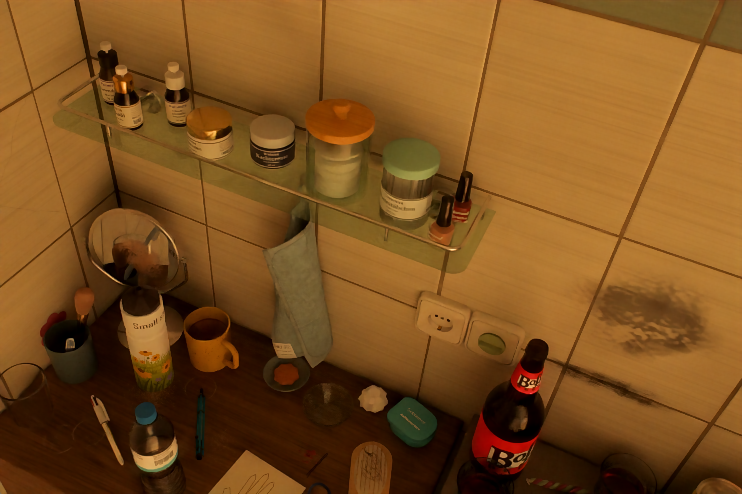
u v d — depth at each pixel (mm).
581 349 1000
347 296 1148
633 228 846
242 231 1161
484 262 979
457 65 814
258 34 908
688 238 823
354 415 1202
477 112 842
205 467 1114
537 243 920
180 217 1209
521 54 773
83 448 1122
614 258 884
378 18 821
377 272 1083
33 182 1051
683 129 748
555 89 781
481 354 1075
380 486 1097
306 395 1223
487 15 763
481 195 912
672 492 1102
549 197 870
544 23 742
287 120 932
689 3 672
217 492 1082
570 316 972
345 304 1163
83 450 1119
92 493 1070
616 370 996
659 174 790
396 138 914
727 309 859
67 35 1013
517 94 804
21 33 939
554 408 1100
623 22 709
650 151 778
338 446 1158
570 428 1112
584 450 1130
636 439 1064
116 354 1255
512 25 758
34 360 1195
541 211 889
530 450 1034
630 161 795
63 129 1071
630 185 813
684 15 680
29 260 1101
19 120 987
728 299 850
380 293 1112
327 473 1122
